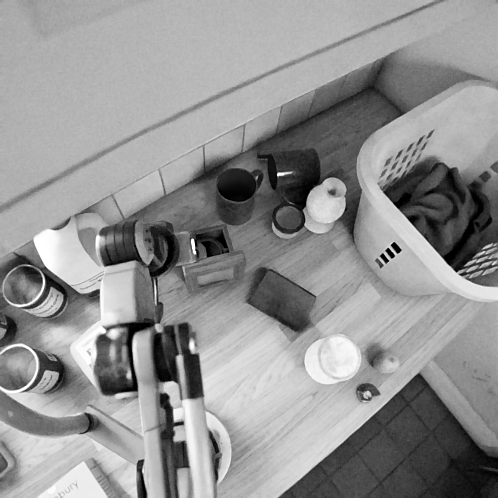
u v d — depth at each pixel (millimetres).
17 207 149
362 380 662
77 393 617
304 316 683
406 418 1482
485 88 653
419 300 730
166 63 138
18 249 604
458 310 728
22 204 150
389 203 529
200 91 164
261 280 723
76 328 660
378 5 189
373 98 938
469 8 260
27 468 564
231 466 592
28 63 104
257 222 770
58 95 120
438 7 230
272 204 789
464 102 678
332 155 852
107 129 147
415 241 508
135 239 290
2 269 617
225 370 653
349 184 824
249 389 643
